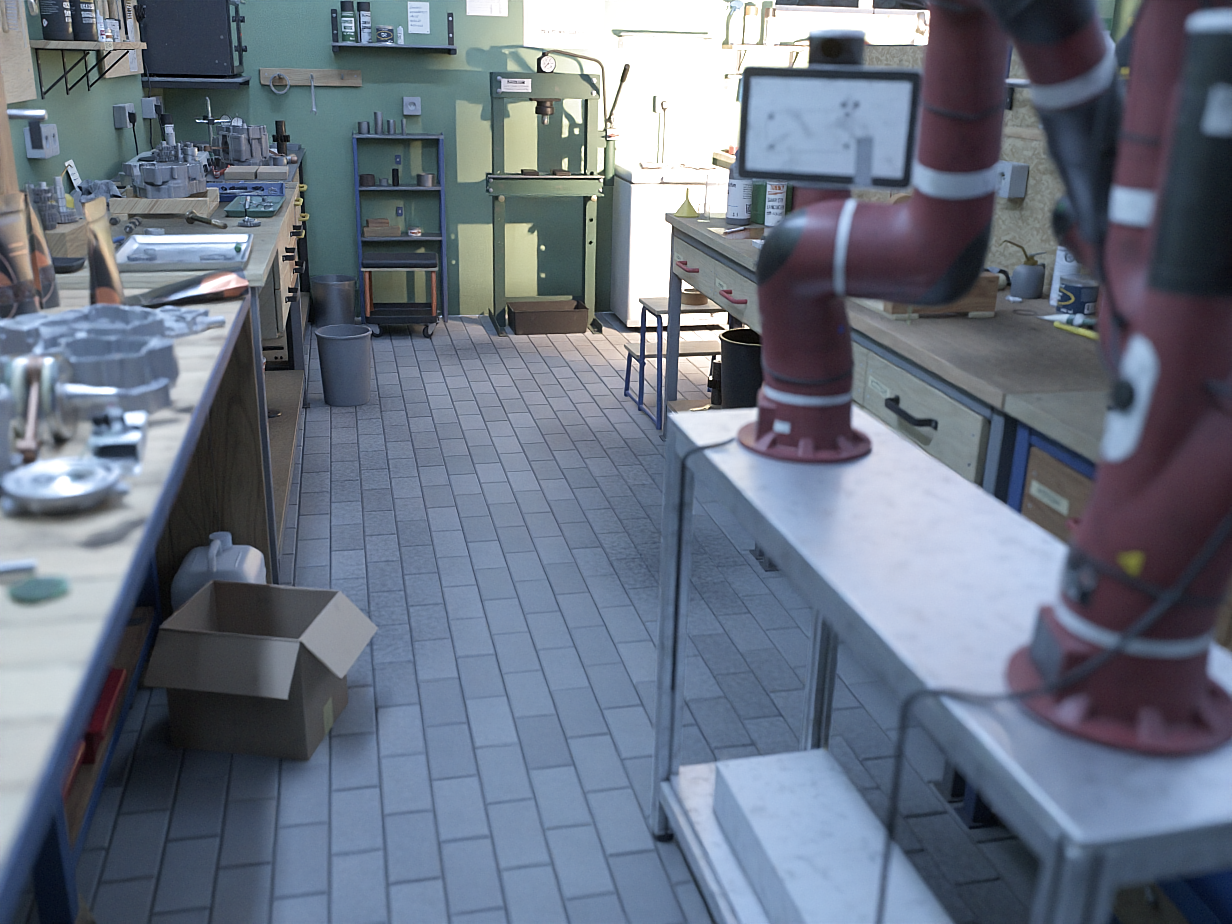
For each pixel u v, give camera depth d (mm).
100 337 1802
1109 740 1024
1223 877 1897
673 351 4373
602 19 6132
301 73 5898
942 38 1389
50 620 1119
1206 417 975
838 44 1668
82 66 4104
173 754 2435
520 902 2038
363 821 2240
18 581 1197
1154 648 1023
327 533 3554
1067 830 924
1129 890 1866
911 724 2613
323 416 4674
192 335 2214
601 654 2884
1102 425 1875
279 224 3465
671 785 2140
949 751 1103
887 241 1547
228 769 2393
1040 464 1981
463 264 6406
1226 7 1066
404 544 3492
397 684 2723
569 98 5903
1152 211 1084
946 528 1503
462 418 4693
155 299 2433
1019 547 1450
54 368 1565
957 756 1088
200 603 2533
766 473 1684
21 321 1970
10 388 1544
